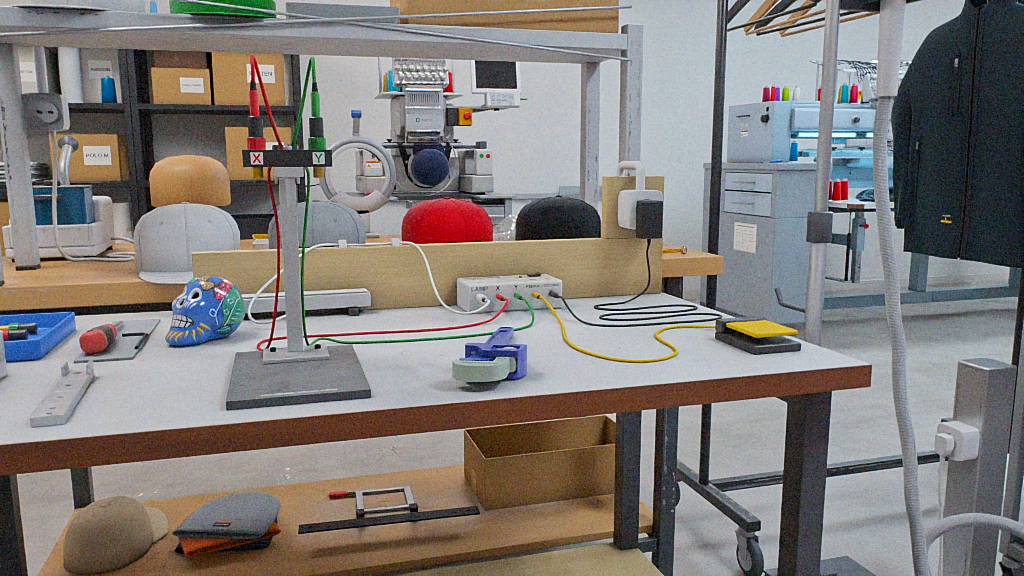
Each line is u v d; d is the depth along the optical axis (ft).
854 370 3.235
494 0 4.815
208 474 8.742
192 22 4.330
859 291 20.528
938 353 14.017
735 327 3.555
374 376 3.090
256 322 3.931
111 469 8.892
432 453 9.345
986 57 7.230
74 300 4.377
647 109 18.401
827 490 8.266
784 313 13.957
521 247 4.643
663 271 5.395
